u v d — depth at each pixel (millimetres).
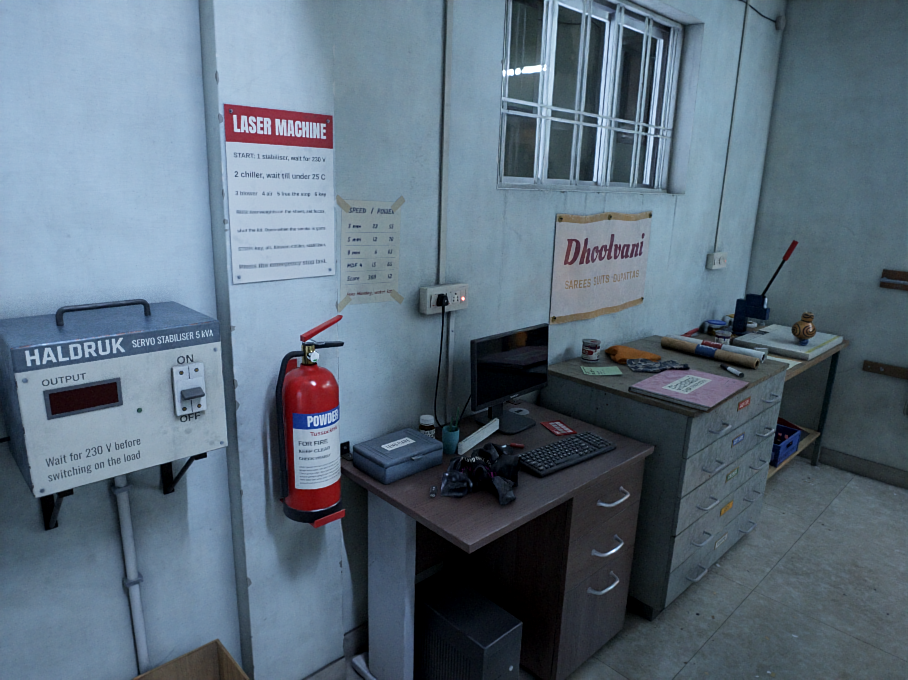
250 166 1390
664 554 2165
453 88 1864
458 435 1886
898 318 3273
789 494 3264
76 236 1249
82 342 1066
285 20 1379
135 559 1454
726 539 2534
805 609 2349
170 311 1297
